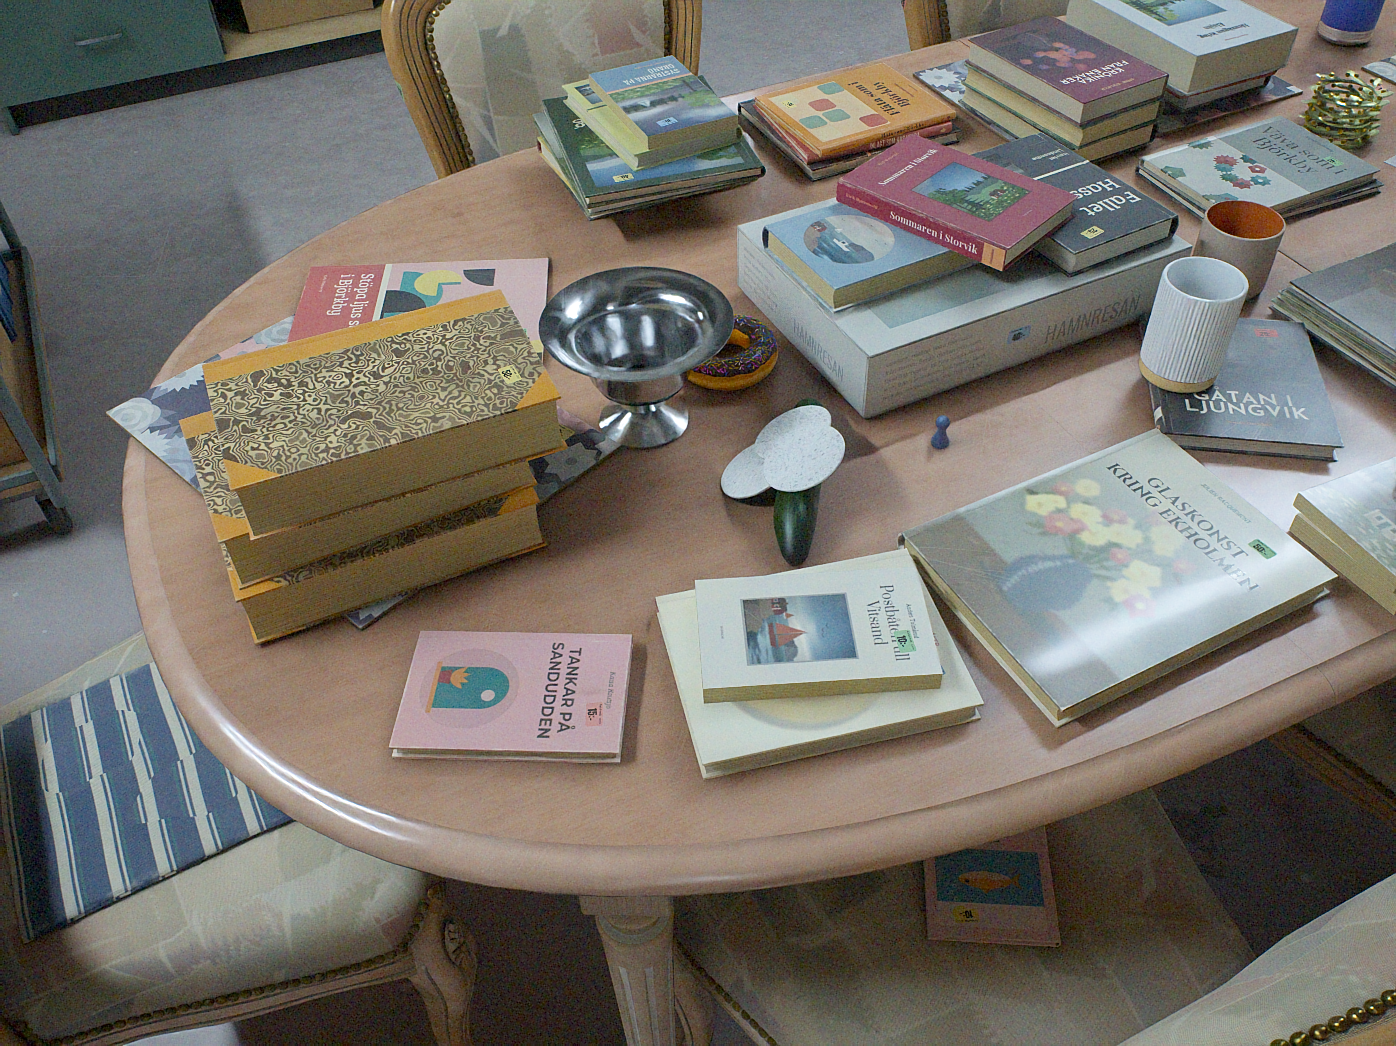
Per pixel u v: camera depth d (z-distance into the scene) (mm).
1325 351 1227
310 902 1101
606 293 1135
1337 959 672
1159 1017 1002
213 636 994
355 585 994
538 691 928
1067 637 943
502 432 948
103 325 2634
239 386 957
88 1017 1082
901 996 1017
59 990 1061
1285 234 1380
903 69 1704
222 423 925
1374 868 1655
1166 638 940
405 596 1014
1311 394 1150
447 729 905
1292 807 1725
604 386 1095
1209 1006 694
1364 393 1179
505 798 878
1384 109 1585
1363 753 1246
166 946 1079
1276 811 1721
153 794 1164
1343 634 968
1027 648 936
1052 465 1115
